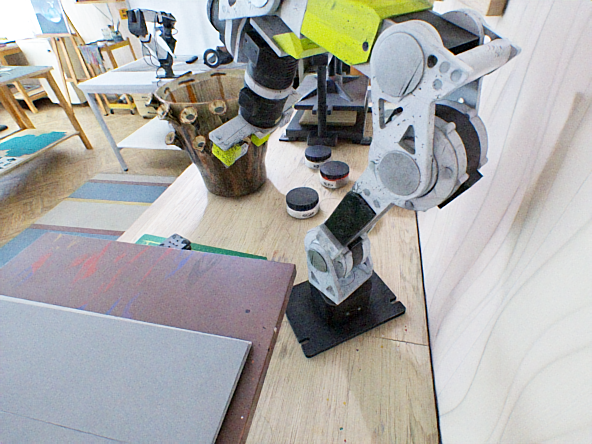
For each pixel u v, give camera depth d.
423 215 0.604
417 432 0.361
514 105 0.263
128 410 0.188
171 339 0.226
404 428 0.365
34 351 0.223
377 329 0.465
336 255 0.366
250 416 0.195
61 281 0.286
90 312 0.252
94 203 2.309
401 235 0.621
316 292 0.462
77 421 0.184
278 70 0.315
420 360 0.425
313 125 0.964
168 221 0.698
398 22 0.196
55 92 2.708
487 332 0.268
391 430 0.364
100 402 0.192
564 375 0.168
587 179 0.167
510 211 0.250
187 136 0.619
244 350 0.216
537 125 0.223
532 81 0.237
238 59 0.338
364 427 0.368
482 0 0.325
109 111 3.947
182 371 0.206
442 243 0.444
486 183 0.306
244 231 0.657
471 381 0.290
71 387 0.201
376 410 0.381
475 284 0.306
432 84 0.182
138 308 0.258
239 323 0.242
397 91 0.199
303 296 0.507
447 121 0.214
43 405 0.193
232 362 0.210
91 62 3.397
